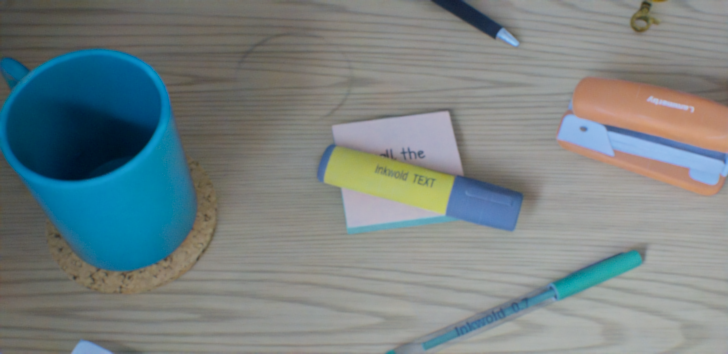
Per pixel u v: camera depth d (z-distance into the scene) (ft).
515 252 1.557
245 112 1.720
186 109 1.724
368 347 1.465
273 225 1.587
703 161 1.554
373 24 1.838
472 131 1.694
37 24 1.842
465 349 1.463
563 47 1.803
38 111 1.404
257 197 1.618
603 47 1.803
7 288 1.523
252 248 1.563
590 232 1.578
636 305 1.503
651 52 1.796
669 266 1.541
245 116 1.715
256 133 1.694
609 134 1.596
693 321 1.487
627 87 1.552
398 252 1.558
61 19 1.849
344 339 1.473
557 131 1.666
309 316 1.495
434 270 1.539
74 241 1.429
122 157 1.621
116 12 1.859
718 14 1.850
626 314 1.494
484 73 1.768
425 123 1.672
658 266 1.541
